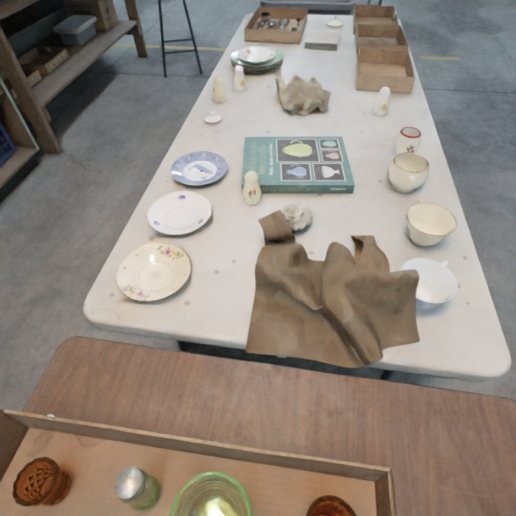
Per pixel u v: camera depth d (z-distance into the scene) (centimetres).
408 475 48.1
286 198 86.2
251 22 162.8
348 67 136.1
